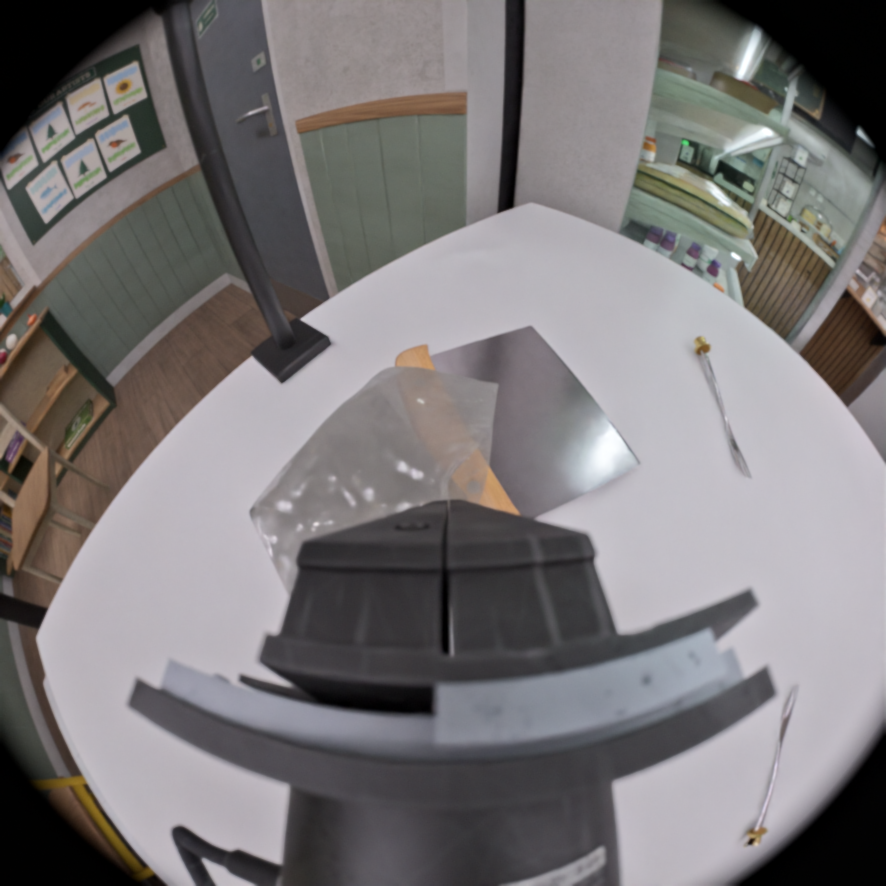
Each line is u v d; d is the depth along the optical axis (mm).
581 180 421
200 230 1333
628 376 247
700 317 303
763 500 180
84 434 1098
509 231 396
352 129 444
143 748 89
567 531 53
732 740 88
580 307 296
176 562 174
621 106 248
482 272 329
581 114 304
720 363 261
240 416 237
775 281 1062
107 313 1089
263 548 183
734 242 324
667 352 264
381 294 311
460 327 278
